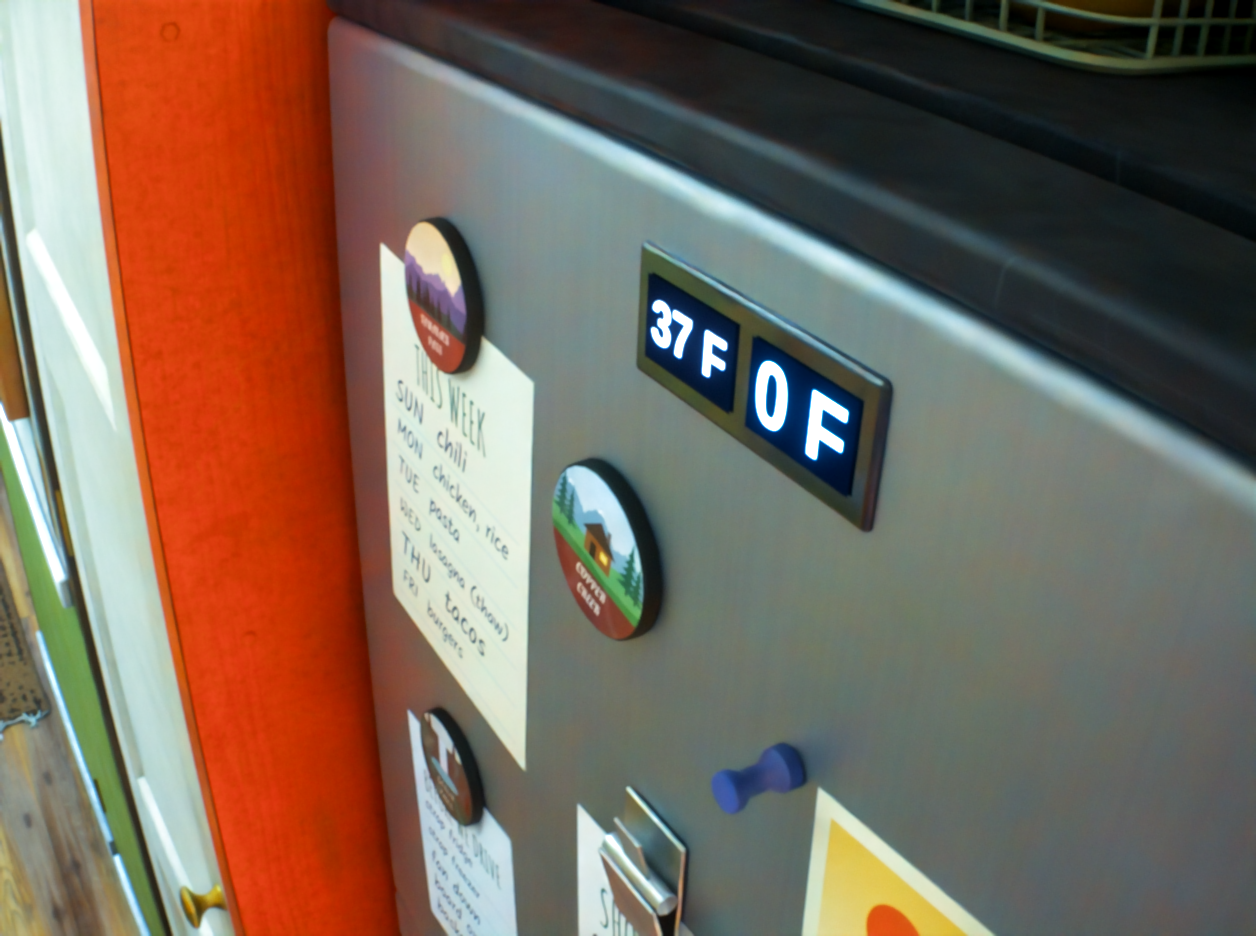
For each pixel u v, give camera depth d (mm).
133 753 1202
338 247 512
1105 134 274
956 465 240
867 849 295
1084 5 348
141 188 481
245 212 510
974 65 329
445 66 393
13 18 823
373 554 570
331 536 607
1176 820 212
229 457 557
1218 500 190
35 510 1320
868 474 261
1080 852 234
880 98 303
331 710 654
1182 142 275
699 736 353
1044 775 239
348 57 455
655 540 347
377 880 730
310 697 643
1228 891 204
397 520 526
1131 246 219
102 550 992
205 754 622
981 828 259
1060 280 208
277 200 516
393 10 410
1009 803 249
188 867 1069
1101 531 213
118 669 1145
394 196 447
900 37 356
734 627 323
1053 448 218
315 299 546
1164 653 207
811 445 273
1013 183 248
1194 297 200
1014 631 237
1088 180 254
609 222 326
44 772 2213
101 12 439
